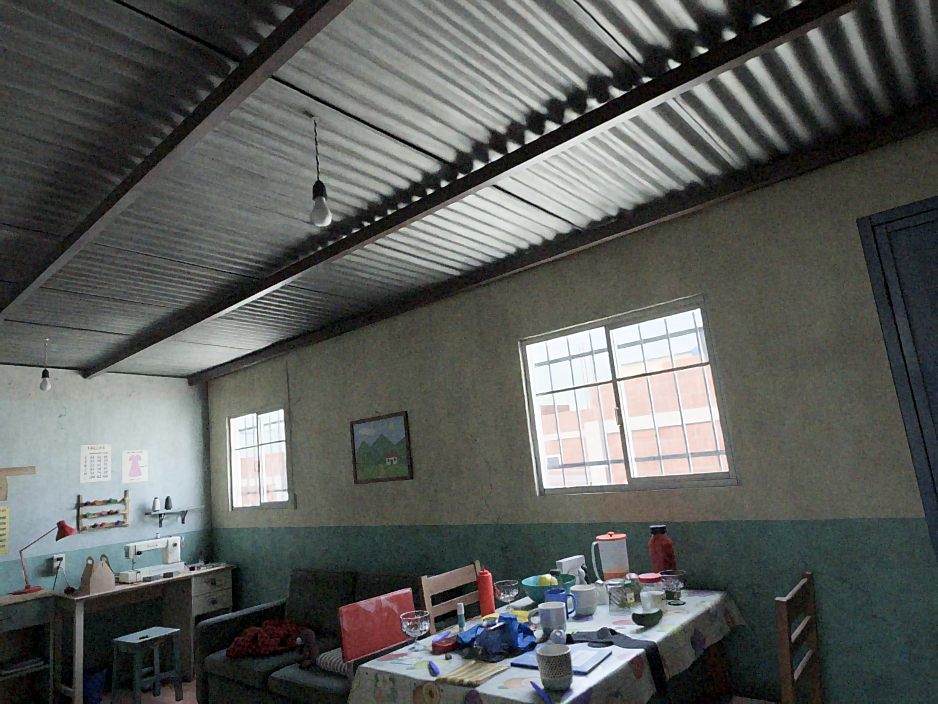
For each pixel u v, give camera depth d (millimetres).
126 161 1933
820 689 1952
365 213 2440
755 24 1548
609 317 2846
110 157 1901
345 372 4113
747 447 2378
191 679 4390
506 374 3194
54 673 4159
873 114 1994
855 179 2194
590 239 2713
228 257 2750
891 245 2118
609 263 2835
